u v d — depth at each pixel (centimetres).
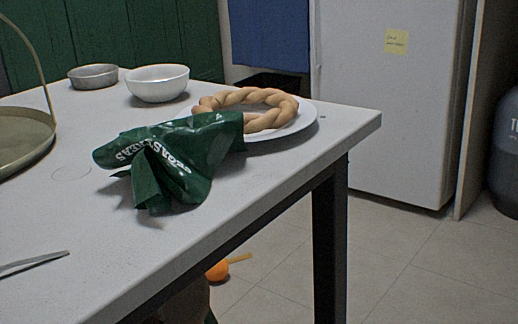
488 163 179.3
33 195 54.8
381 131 176.0
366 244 167.1
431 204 174.8
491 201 186.2
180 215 49.0
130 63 236.5
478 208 182.5
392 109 170.4
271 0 204.0
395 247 164.5
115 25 225.7
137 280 40.5
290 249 167.3
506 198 171.3
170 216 49.0
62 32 206.5
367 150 182.3
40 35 199.4
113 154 52.4
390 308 139.4
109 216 49.7
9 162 62.3
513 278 147.3
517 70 198.5
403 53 160.7
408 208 185.5
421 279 149.5
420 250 162.2
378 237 170.2
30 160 61.5
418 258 158.6
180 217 48.7
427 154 168.8
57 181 57.5
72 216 50.2
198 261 46.0
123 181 56.5
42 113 75.1
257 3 208.7
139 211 50.2
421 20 153.6
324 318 82.7
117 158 52.7
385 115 172.8
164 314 74.2
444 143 164.2
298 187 57.4
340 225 75.5
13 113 78.2
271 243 171.1
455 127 169.3
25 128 73.0
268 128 63.4
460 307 138.0
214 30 276.1
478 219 176.1
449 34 150.2
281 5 201.7
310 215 185.5
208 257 51.9
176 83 79.2
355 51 170.7
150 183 46.8
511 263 153.5
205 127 53.9
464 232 169.6
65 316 37.1
